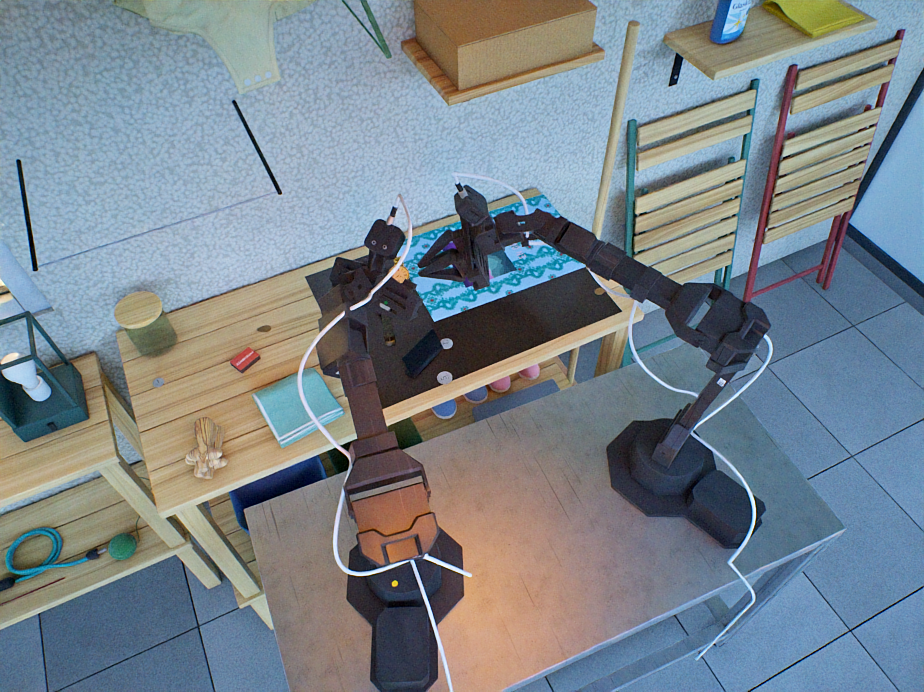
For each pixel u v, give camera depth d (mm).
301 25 1243
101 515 1803
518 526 1278
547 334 1502
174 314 1563
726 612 1782
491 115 1581
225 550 1492
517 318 1531
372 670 1126
